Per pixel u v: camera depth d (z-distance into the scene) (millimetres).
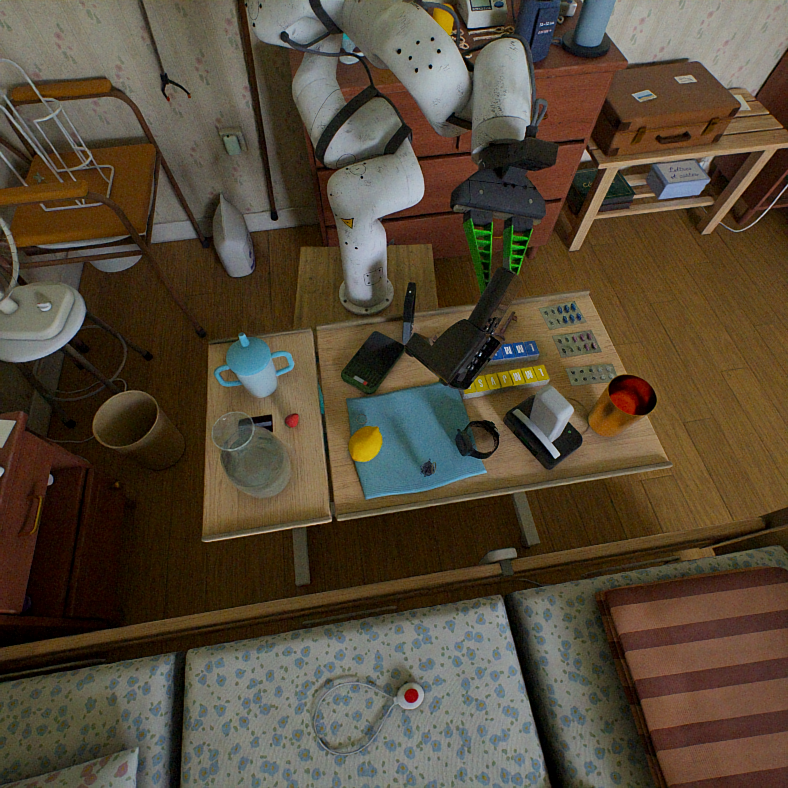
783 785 694
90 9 1367
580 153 1566
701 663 771
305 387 873
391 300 1022
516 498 1436
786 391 1722
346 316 1010
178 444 1575
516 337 925
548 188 1674
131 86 1560
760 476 1565
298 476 788
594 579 921
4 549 920
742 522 1015
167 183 1887
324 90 770
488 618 878
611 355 902
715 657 775
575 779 764
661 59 1764
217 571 1432
